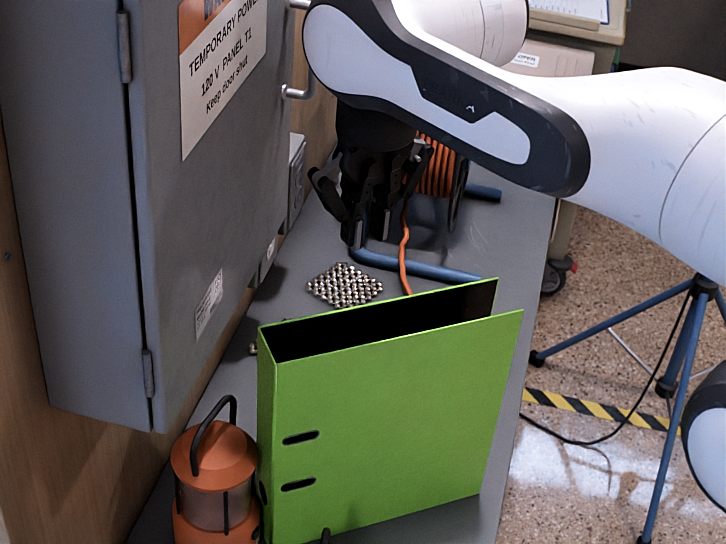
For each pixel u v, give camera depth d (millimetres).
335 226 1717
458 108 639
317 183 901
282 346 1060
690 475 2404
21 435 844
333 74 705
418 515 1246
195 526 1118
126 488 1146
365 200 934
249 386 1400
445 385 1115
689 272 3065
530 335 1535
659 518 2291
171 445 1289
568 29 2346
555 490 2338
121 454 1106
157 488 1244
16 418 828
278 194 1088
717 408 533
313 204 1763
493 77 624
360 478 1161
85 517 1033
